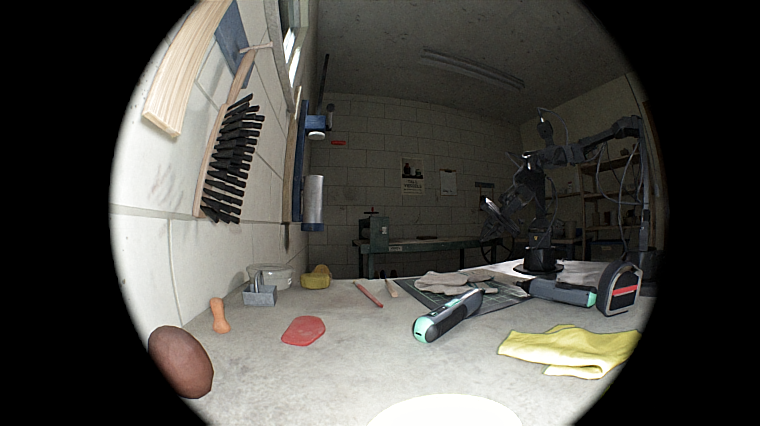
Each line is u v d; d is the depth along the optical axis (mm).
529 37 1259
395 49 1708
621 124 336
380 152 2500
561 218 2390
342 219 2344
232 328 226
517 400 110
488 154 2878
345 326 296
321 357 204
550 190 2586
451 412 101
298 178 1107
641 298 160
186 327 177
